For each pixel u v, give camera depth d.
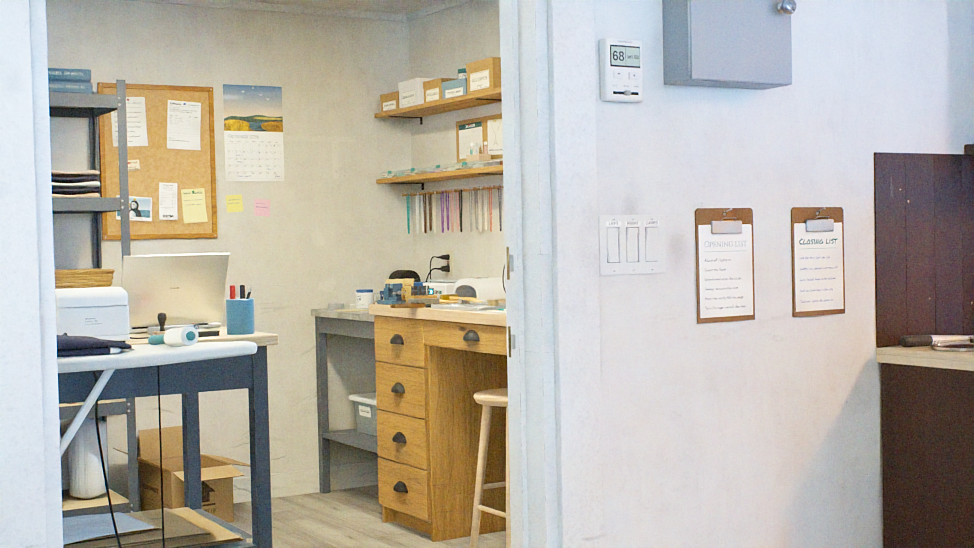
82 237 5.394
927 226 2.890
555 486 2.380
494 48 5.515
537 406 2.381
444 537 4.946
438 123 5.955
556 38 2.346
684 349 2.537
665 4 2.484
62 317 3.389
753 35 2.503
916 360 2.721
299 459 5.918
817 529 2.734
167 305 3.833
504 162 2.449
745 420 2.623
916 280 2.874
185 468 4.180
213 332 3.617
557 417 2.372
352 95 6.028
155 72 5.543
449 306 4.726
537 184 2.355
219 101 5.694
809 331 2.713
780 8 2.531
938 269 2.911
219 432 5.717
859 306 2.789
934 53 2.902
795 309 2.683
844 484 2.774
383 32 6.107
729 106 2.588
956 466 2.643
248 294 3.667
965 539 2.630
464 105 5.600
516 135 2.394
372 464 6.096
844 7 2.752
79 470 5.104
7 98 1.853
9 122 1.854
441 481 4.935
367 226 6.079
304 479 5.917
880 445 2.830
